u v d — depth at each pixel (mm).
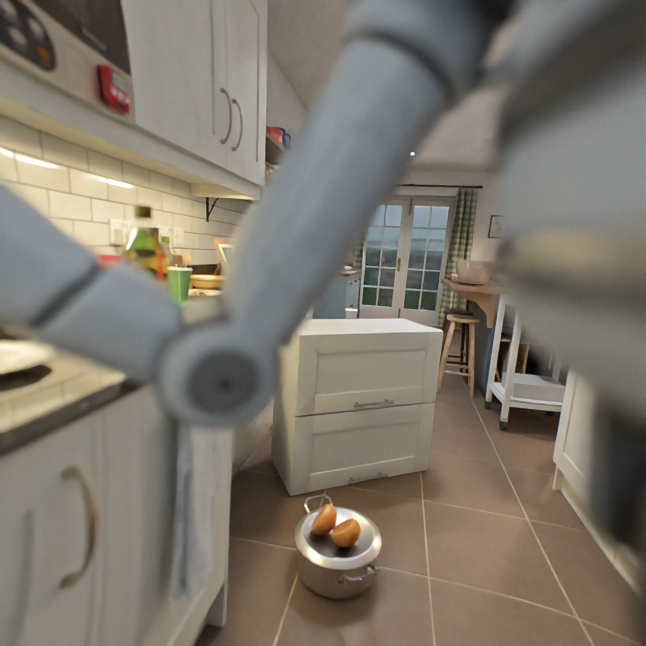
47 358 697
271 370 332
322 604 1308
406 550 1561
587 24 120
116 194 1432
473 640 1243
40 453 518
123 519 693
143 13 995
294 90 3320
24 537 528
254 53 1630
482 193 5989
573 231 129
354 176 305
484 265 3006
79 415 537
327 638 1205
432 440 2481
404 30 284
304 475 1839
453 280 3417
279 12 2288
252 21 1592
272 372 333
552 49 131
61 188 1216
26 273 263
